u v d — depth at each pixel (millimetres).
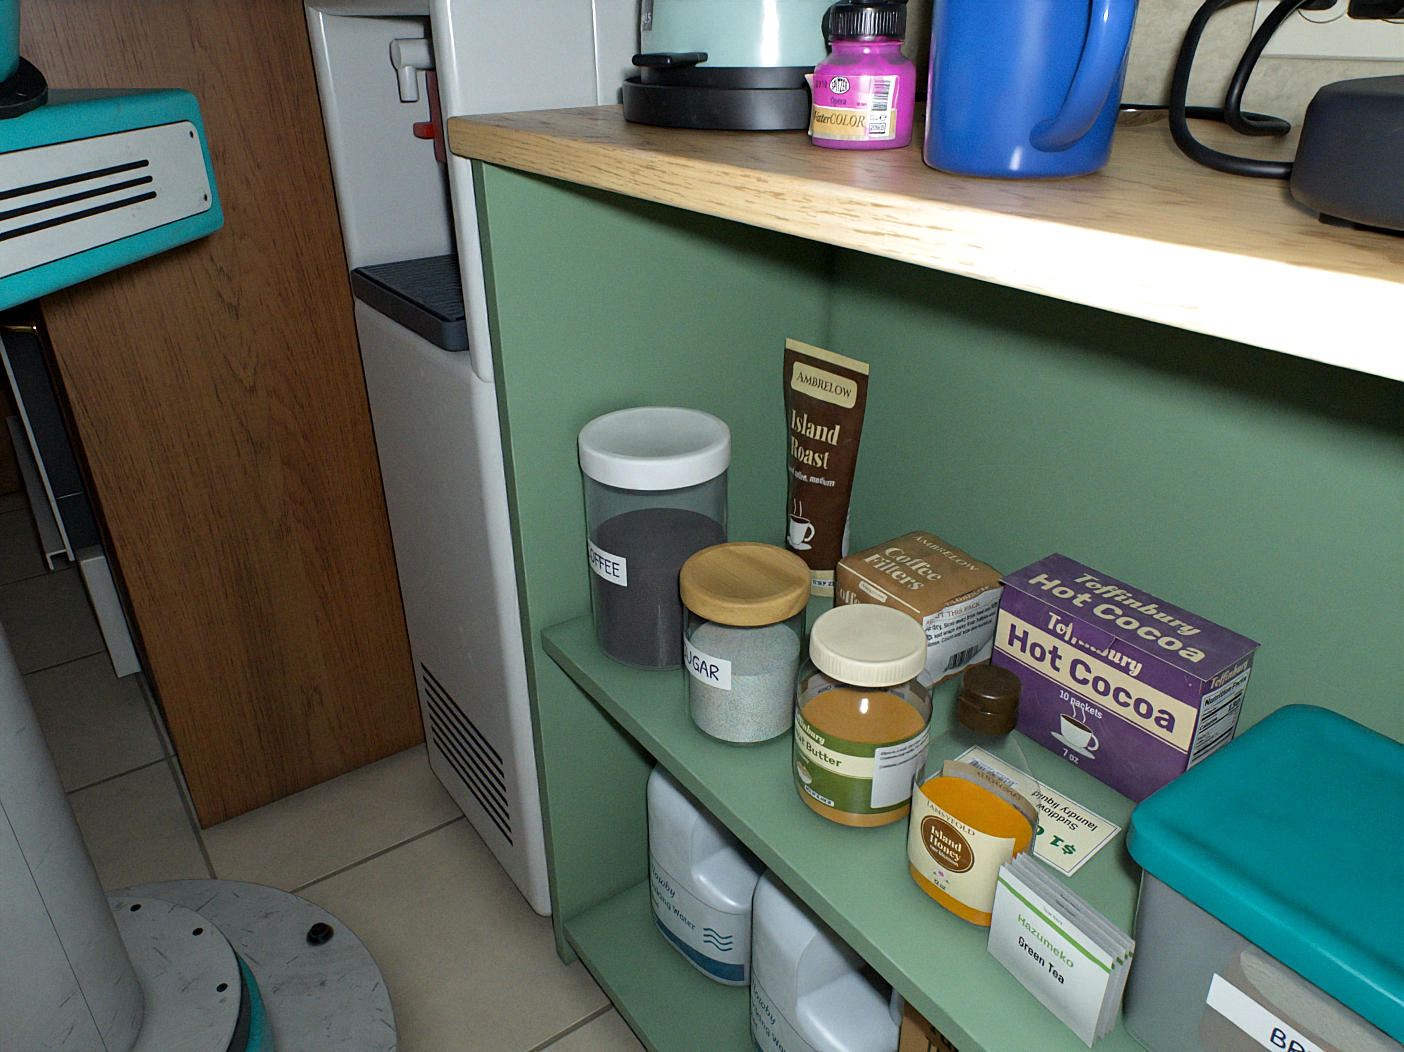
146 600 1081
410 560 1086
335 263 1066
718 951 921
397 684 1300
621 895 1043
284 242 1029
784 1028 807
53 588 1737
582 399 800
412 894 1126
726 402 886
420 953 1055
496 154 638
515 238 718
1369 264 272
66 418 1193
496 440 822
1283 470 620
